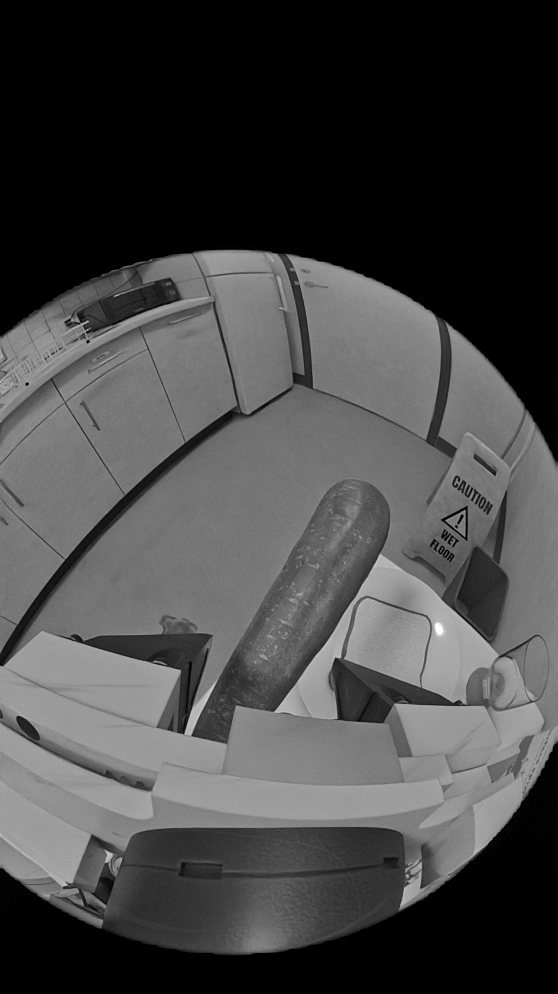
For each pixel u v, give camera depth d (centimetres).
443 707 6.9
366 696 9.1
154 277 59.4
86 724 5.0
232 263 48.2
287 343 125.3
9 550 96.6
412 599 31.5
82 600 129.5
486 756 5.2
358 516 12.7
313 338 118.8
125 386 91.9
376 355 102.7
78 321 74.5
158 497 143.0
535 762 11.0
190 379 112.2
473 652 28.6
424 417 118.3
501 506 109.0
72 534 121.3
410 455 130.6
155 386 102.4
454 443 115.8
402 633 29.9
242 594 117.5
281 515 127.4
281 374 144.1
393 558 112.3
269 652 11.7
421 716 6.6
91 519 125.4
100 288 54.1
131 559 132.2
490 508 67.5
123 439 111.1
